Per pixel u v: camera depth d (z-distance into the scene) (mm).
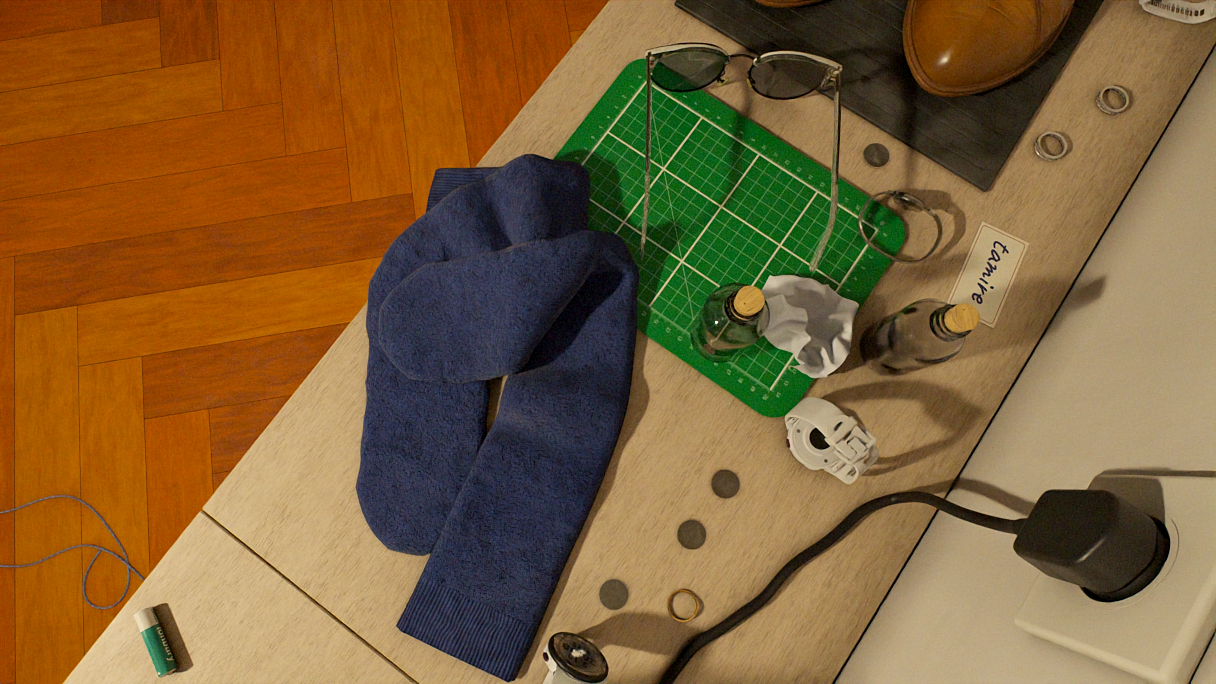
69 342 1344
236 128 1431
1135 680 229
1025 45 449
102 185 1407
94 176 1411
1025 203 464
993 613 317
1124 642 231
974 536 372
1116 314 384
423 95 1445
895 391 439
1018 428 403
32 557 1265
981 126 470
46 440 1307
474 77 1452
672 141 469
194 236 1385
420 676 407
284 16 1482
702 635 406
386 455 423
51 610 1247
